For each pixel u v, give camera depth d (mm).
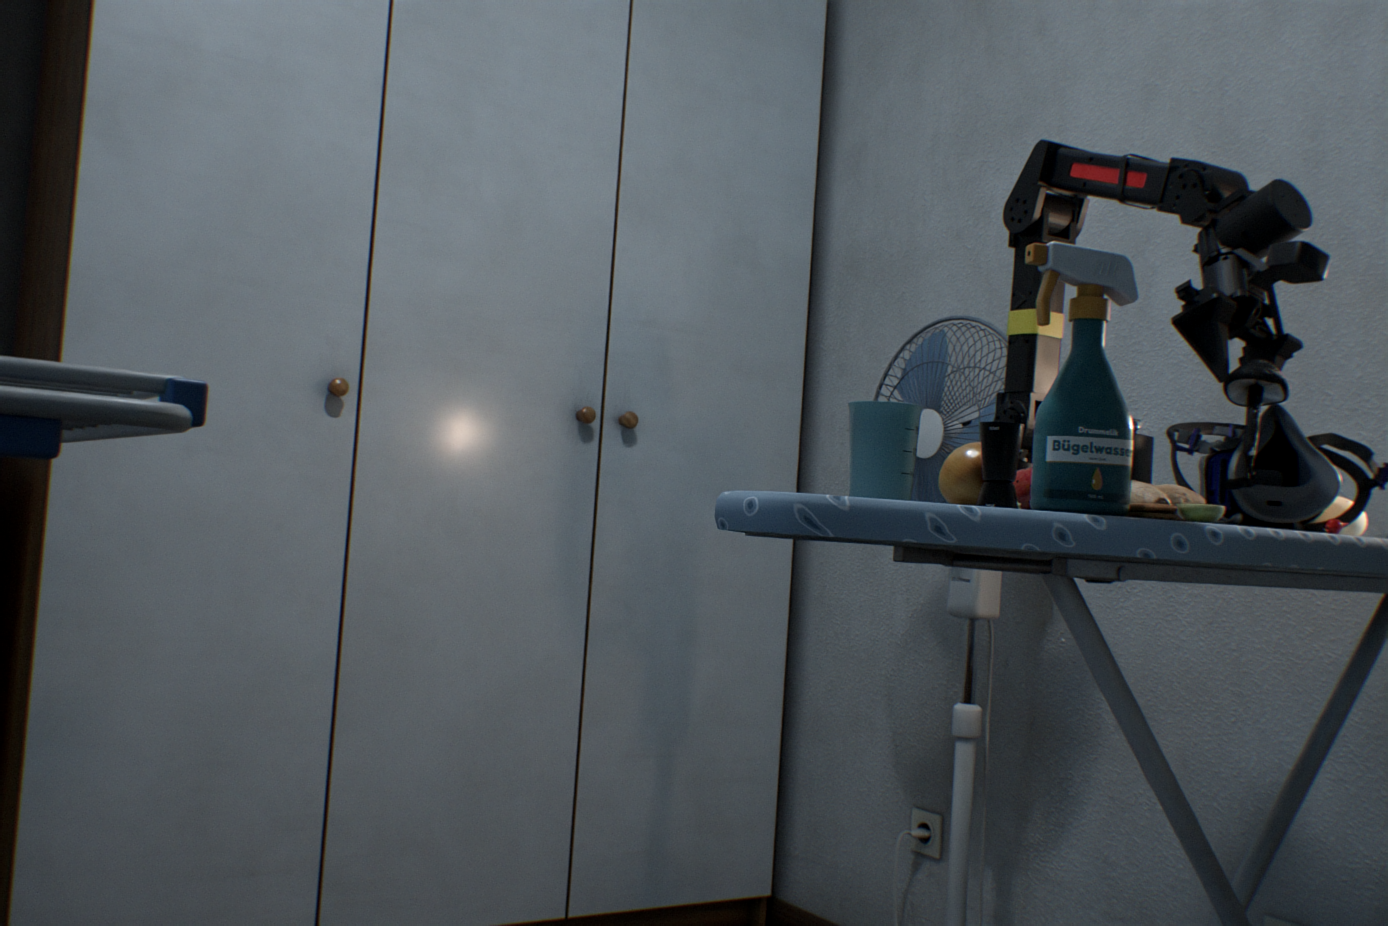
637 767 2776
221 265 2342
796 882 2940
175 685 2294
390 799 2494
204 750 2318
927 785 2634
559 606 2684
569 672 2695
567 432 2698
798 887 2933
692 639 2851
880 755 2753
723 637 2893
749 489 2933
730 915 2971
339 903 2441
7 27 2706
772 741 2959
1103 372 1146
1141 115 2343
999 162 2617
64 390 954
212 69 2337
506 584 2623
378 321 2491
